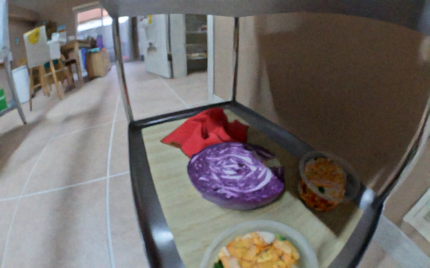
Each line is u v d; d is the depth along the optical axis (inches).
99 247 9.85
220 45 29.45
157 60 70.96
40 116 37.09
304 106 16.72
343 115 12.39
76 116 35.56
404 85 6.05
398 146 7.27
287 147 15.39
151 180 11.65
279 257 4.77
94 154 22.09
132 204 15.11
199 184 8.22
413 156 4.50
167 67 64.24
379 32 6.66
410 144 6.12
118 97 47.97
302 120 17.43
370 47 7.99
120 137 26.85
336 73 12.00
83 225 11.38
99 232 11.27
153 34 66.63
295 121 18.47
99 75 87.91
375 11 4.30
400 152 7.08
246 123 19.78
